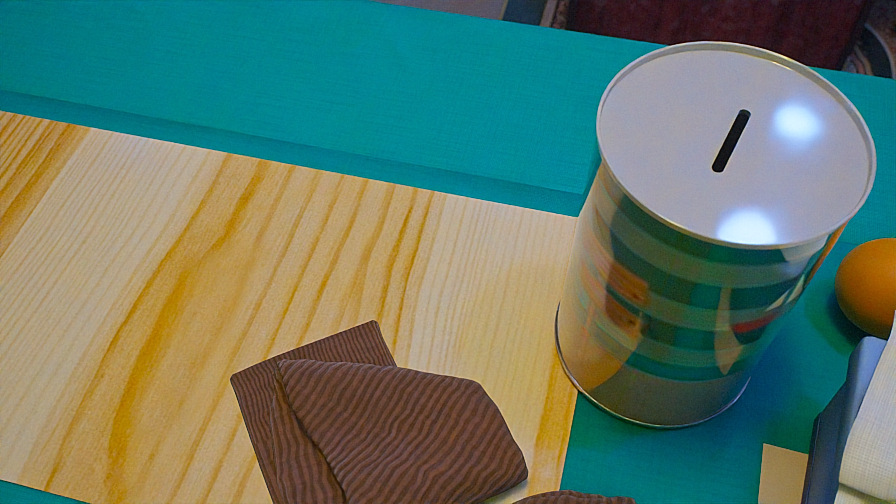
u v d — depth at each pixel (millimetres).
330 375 402
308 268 467
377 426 394
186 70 565
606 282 345
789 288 318
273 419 408
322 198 496
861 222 480
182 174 509
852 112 323
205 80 559
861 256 413
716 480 394
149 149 521
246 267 468
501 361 431
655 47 565
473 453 381
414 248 473
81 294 460
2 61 573
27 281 466
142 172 510
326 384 400
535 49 564
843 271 420
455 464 378
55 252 477
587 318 376
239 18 590
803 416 411
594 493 391
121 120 537
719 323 329
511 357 432
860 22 1668
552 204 490
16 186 506
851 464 309
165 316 451
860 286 409
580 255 362
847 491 314
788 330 439
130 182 506
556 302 451
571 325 398
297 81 557
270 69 564
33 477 401
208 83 557
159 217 490
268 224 485
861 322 417
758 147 315
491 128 528
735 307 319
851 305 417
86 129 532
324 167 511
